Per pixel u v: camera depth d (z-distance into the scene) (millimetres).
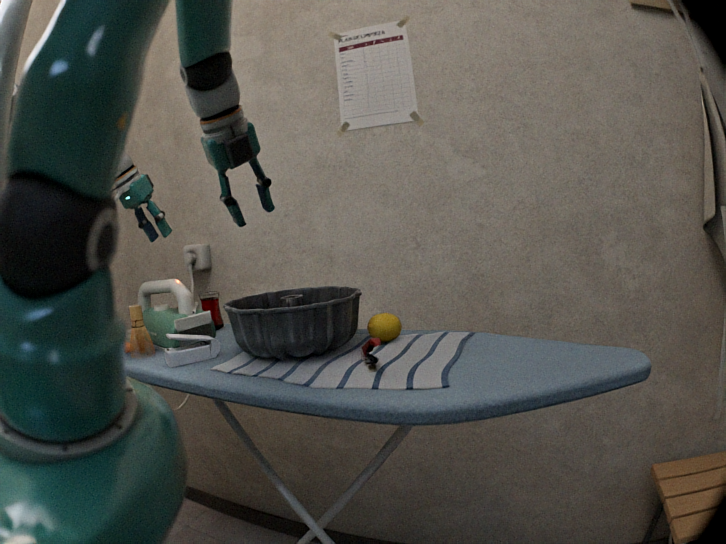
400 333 830
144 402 342
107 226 245
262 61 1099
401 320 1045
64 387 223
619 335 808
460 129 908
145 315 890
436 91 915
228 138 510
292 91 1074
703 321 688
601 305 822
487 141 886
